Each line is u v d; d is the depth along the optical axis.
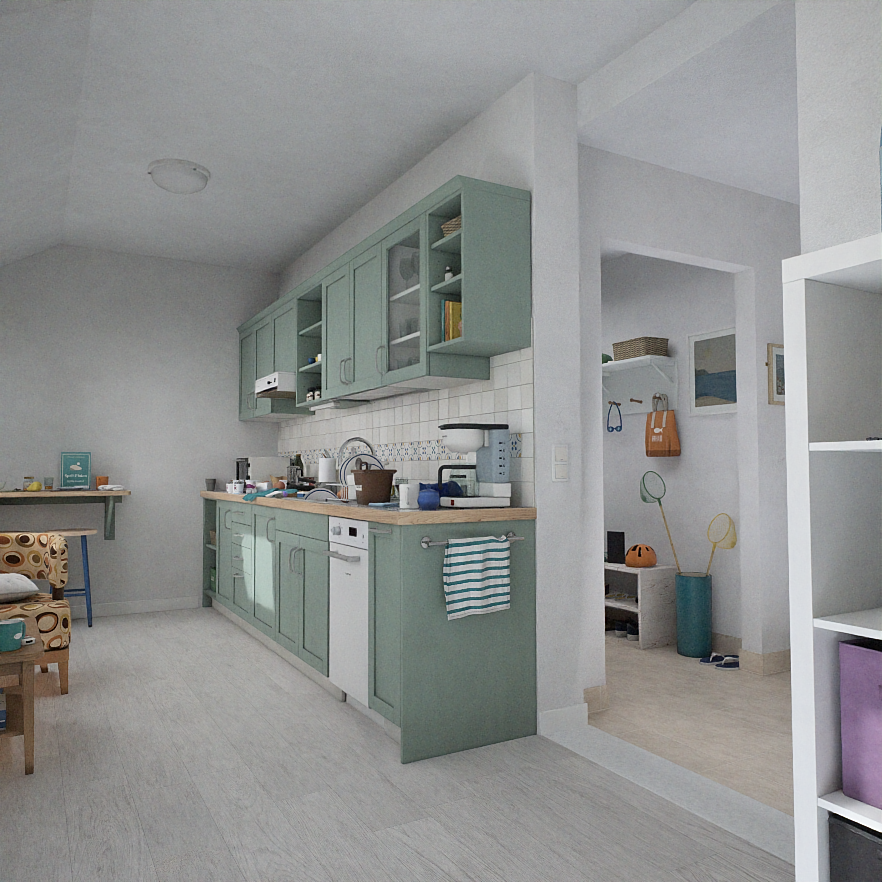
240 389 5.773
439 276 3.087
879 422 1.593
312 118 3.390
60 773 2.533
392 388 3.653
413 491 2.852
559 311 3.015
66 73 2.931
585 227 3.232
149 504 5.476
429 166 3.769
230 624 4.988
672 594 4.384
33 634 2.819
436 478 3.626
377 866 1.932
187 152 3.747
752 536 3.771
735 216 3.731
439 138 3.598
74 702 3.312
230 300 5.830
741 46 2.497
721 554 4.179
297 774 2.519
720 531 4.188
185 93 3.162
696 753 2.694
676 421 4.487
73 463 5.140
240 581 4.661
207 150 3.725
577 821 2.176
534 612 2.909
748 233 3.777
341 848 2.024
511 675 2.844
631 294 4.843
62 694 3.427
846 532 1.520
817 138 1.899
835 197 1.854
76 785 2.436
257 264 5.782
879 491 1.584
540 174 2.992
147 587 5.448
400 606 2.638
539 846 2.032
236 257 5.591
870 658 1.406
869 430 1.574
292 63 2.932
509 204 2.927
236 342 5.841
